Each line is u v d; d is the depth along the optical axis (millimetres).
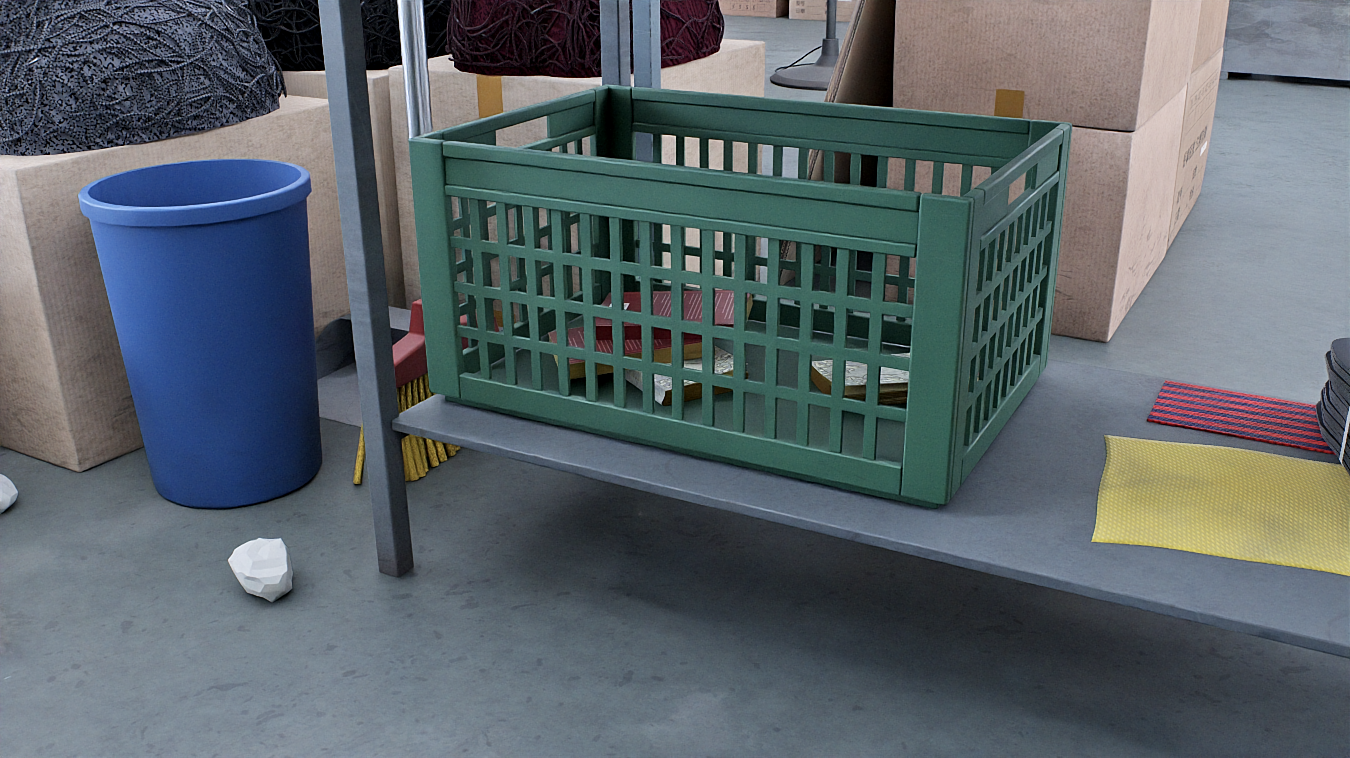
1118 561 1094
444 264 1354
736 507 1204
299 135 1919
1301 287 2432
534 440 1336
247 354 1533
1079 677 1260
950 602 1392
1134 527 1149
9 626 1353
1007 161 1422
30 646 1318
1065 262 2134
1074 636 1328
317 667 1284
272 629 1349
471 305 1459
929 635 1332
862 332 1579
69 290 1633
